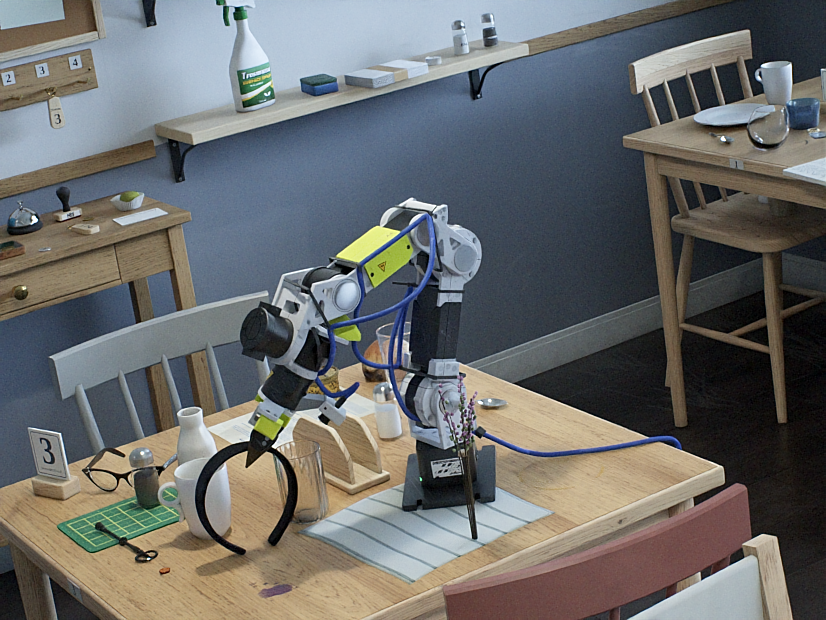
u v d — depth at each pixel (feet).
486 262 16.164
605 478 8.397
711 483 8.330
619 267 16.981
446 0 15.435
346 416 8.816
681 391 14.941
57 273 12.863
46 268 12.812
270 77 14.211
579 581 6.898
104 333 14.337
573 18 16.171
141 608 7.810
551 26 16.061
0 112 13.556
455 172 15.811
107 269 13.060
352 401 9.758
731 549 7.267
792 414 14.991
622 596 6.992
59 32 13.641
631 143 14.314
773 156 13.204
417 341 8.405
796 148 13.322
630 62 16.600
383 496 8.545
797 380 15.659
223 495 8.306
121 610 7.818
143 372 14.581
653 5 16.618
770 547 6.719
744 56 15.813
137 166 14.221
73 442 14.371
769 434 14.679
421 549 7.965
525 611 6.862
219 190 14.637
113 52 13.940
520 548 7.845
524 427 9.099
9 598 13.786
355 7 14.983
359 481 8.663
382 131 15.342
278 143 14.840
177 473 8.359
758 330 16.924
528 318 16.529
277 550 8.162
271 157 14.830
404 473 8.770
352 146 15.215
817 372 15.766
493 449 8.806
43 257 12.712
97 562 8.306
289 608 7.620
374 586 7.701
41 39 13.578
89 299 14.216
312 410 9.715
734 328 17.059
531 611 6.868
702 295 17.541
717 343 16.755
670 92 16.914
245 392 15.111
